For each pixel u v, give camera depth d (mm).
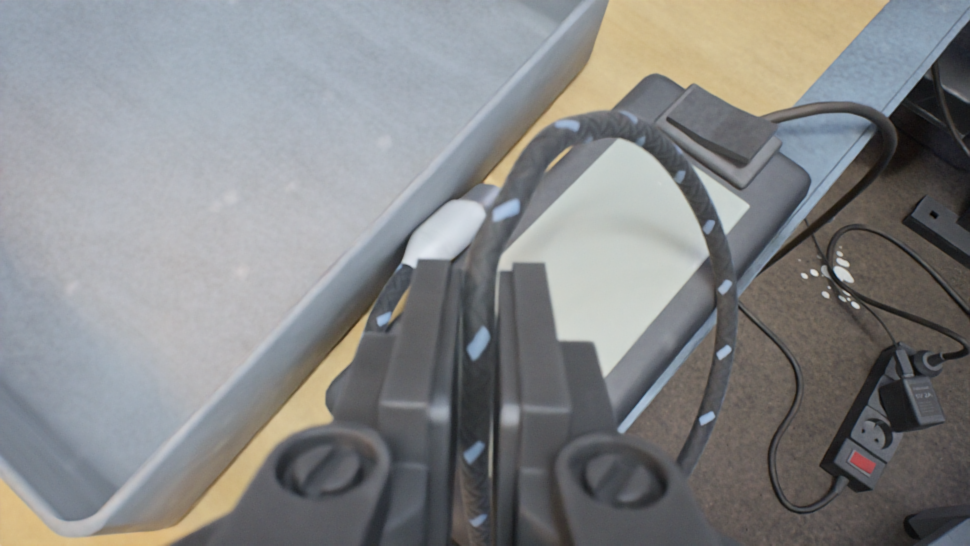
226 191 200
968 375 916
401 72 220
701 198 150
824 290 965
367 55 223
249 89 216
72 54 221
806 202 207
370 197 201
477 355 99
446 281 93
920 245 999
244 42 224
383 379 85
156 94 215
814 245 995
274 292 187
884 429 852
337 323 172
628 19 237
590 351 93
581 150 188
